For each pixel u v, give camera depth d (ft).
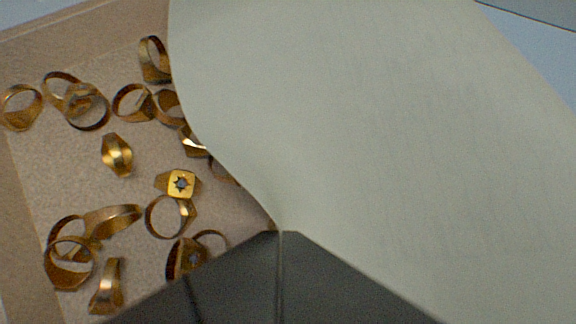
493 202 0.365
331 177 0.465
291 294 0.180
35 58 0.614
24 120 0.600
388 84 0.427
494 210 0.363
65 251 0.545
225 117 0.438
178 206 0.572
